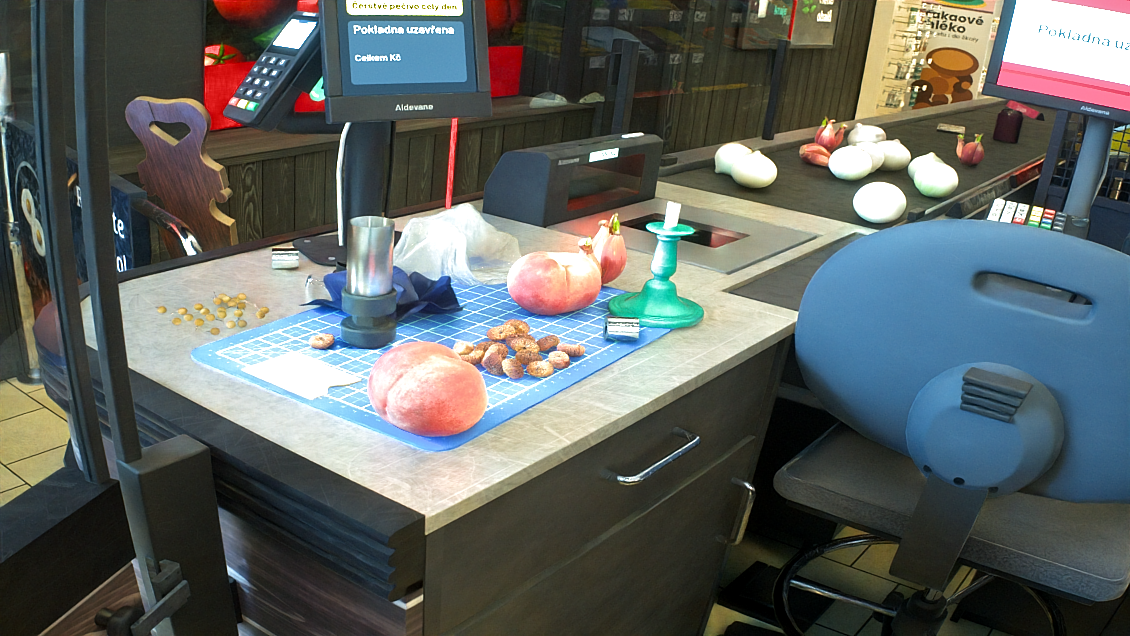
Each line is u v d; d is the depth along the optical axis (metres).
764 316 1.119
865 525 1.127
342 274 1.023
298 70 1.084
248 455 0.735
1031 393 0.877
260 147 2.764
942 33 5.323
